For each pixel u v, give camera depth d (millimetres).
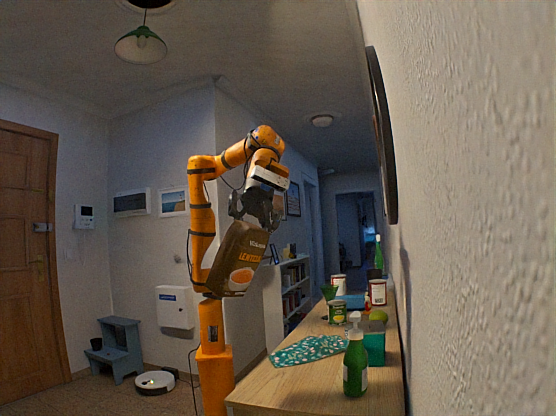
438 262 249
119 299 2607
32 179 1991
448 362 194
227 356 1051
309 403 519
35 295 1918
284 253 3504
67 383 1996
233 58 2103
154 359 2431
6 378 1526
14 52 1497
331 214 6956
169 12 1496
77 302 2283
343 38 1885
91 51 1739
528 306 76
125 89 2368
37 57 1634
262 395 565
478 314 131
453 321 187
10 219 1792
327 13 1619
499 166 98
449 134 171
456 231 179
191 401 1922
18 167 1872
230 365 1079
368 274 1389
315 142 4422
